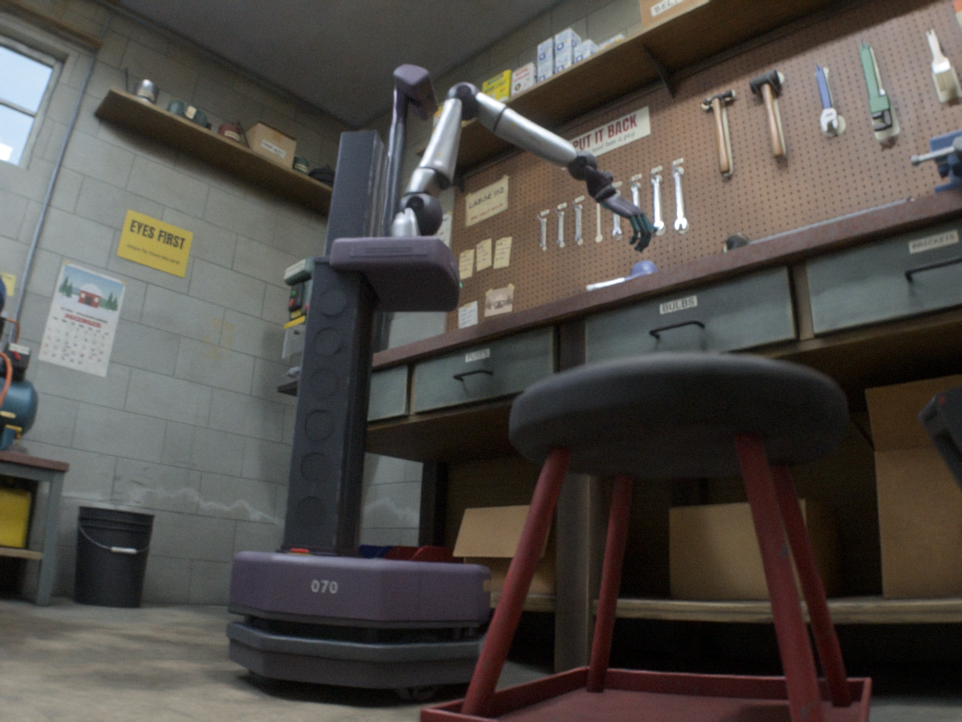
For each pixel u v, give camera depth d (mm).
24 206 2575
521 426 610
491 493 2588
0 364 2193
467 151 3074
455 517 2688
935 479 1206
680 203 2311
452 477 2753
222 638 1826
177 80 3209
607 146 2630
